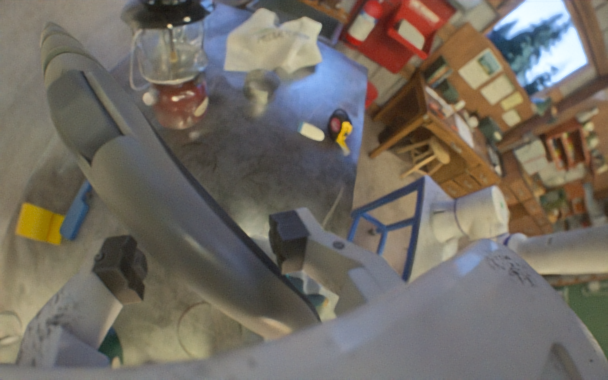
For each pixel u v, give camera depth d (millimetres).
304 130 504
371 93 1578
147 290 273
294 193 442
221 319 311
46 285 178
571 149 1190
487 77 1233
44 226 184
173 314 280
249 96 454
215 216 59
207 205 60
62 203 231
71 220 225
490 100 1407
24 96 133
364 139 1916
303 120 515
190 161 370
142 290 51
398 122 1897
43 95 175
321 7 866
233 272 52
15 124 133
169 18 164
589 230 240
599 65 530
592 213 1992
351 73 685
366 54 1453
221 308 55
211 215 58
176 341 266
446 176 1801
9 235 150
